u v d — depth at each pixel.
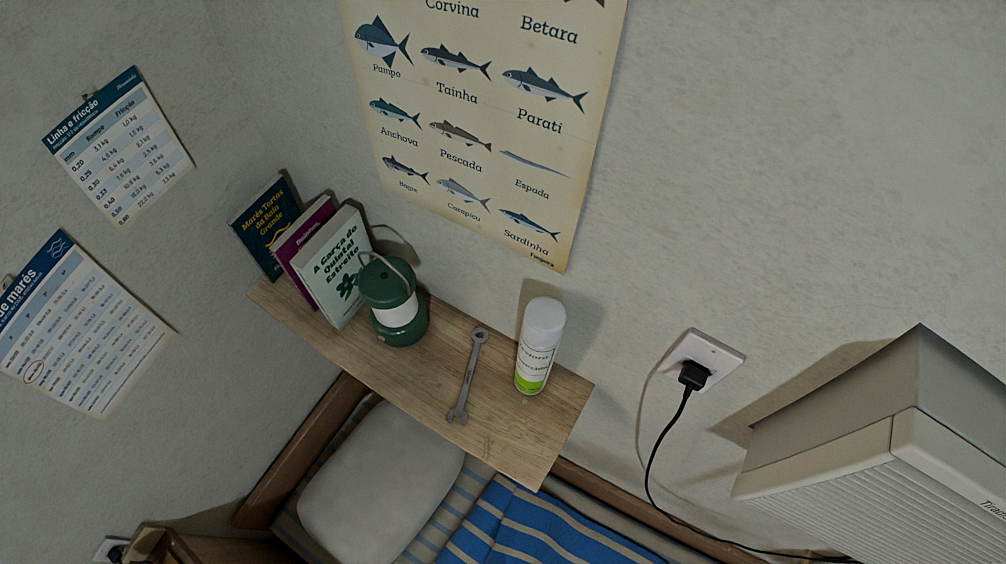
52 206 0.423
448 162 0.488
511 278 0.628
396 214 0.671
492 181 0.472
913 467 0.256
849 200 0.256
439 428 0.704
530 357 0.593
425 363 0.766
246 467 1.142
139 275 0.613
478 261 0.643
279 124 0.651
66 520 0.579
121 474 0.703
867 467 0.284
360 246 0.732
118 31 0.397
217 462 1.007
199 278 0.743
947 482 0.228
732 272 0.382
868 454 0.281
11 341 0.413
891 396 0.288
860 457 0.290
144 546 0.798
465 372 0.757
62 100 0.374
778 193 0.293
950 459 0.222
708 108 0.278
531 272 0.586
